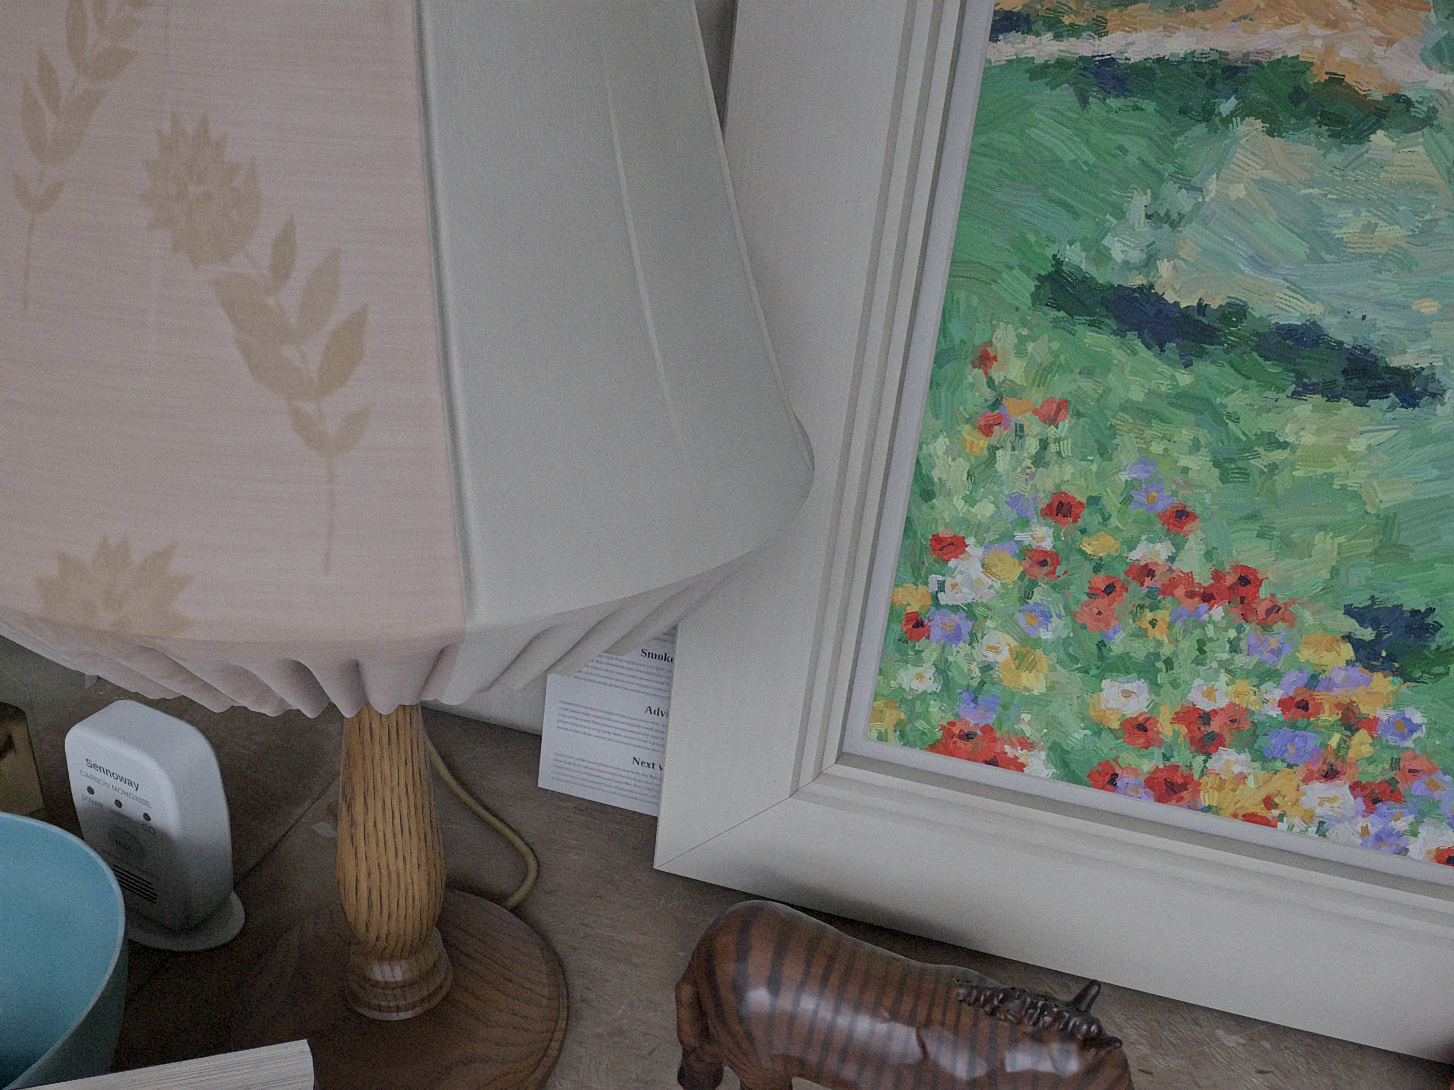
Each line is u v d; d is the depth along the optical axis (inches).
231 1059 11.50
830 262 19.39
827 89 18.37
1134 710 21.83
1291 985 22.20
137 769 20.44
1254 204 18.09
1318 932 21.62
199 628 10.14
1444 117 16.93
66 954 18.70
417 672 11.24
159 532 10.26
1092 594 21.20
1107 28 17.72
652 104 12.24
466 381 10.65
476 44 10.42
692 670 23.11
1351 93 17.15
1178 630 21.02
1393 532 19.37
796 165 18.94
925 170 18.82
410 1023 19.63
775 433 14.34
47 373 10.40
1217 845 22.09
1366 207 17.67
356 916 18.81
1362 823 21.45
